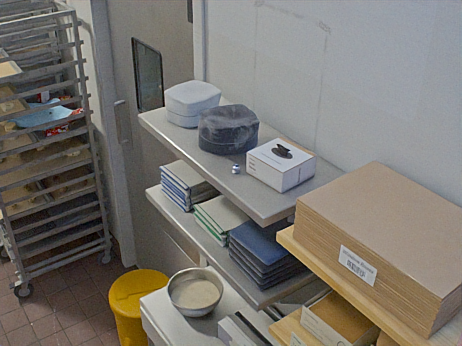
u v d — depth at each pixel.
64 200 2.980
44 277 3.308
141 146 2.652
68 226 3.084
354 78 1.186
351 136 1.257
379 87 1.131
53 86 2.612
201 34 1.662
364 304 0.948
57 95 3.213
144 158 2.671
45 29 2.445
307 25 1.259
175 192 1.650
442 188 1.072
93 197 3.321
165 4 1.960
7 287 3.222
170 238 2.723
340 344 1.197
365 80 1.160
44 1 2.821
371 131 1.195
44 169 2.891
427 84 1.021
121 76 2.579
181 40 1.946
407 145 1.117
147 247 3.107
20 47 2.861
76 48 2.567
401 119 1.108
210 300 1.920
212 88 1.550
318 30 1.233
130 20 2.277
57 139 2.769
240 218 1.516
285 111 1.447
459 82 0.956
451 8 0.918
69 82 2.655
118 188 3.046
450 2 0.915
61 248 3.551
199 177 1.631
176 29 1.951
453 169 1.033
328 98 1.283
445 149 1.034
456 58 0.945
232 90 1.642
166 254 2.858
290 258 1.349
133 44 2.333
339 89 1.240
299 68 1.338
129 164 2.899
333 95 1.264
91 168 3.255
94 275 3.334
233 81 1.620
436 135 1.043
